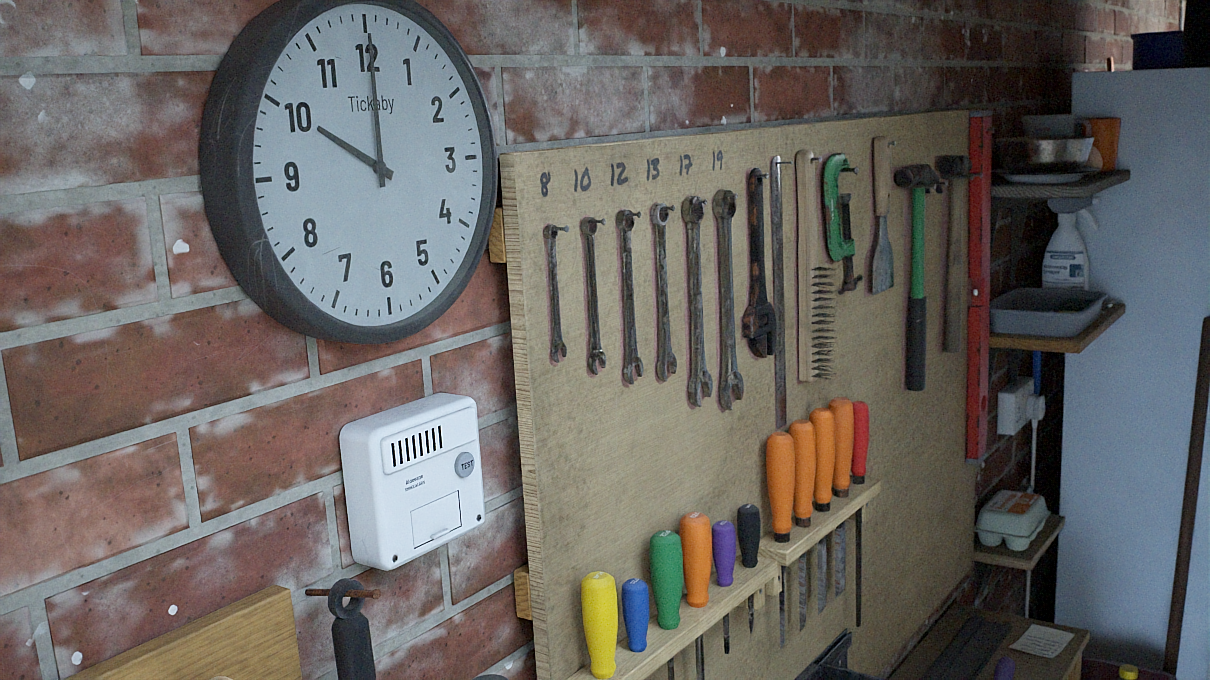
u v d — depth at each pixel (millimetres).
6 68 609
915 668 1851
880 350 1582
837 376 1465
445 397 890
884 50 1616
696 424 1175
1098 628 2402
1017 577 2468
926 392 1755
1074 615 2428
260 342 762
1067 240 2198
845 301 1468
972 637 1939
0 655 628
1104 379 2295
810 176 1312
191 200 710
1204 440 2205
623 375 1056
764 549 1290
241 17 729
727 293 1187
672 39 1155
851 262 1440
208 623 725
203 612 740
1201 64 2123
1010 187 1919
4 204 615
